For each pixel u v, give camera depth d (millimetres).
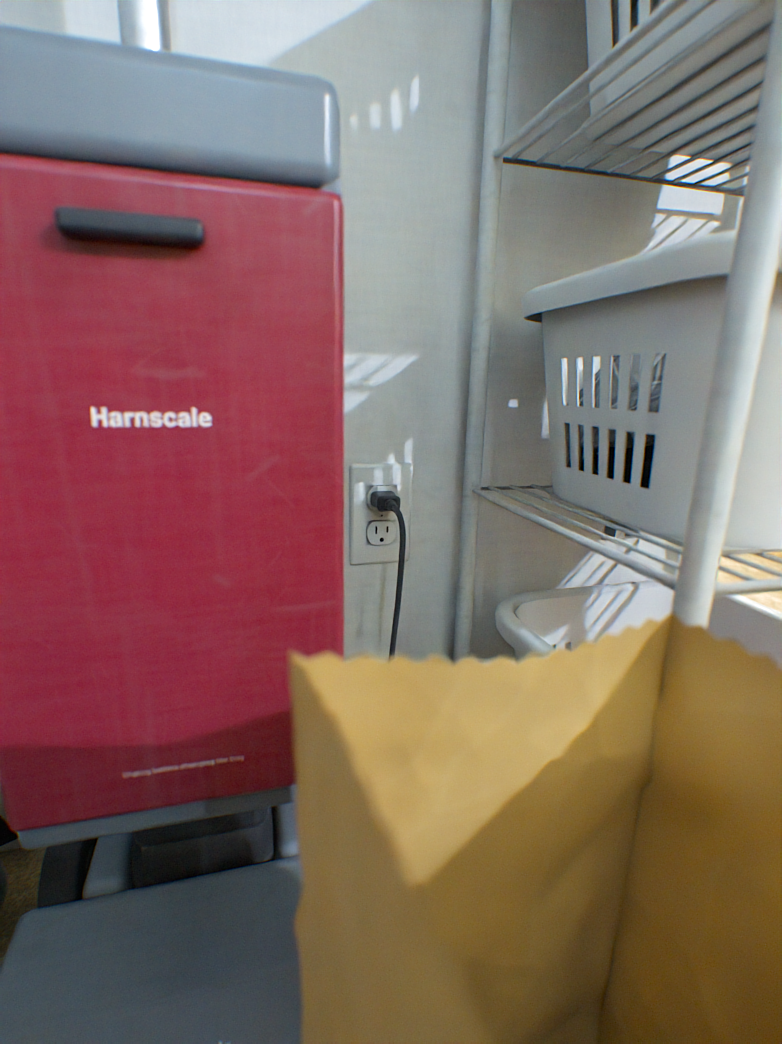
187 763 371
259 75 292
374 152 503
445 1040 90
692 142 466
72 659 332
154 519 323
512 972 267
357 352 546
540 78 524
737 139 455
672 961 258
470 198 536
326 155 310
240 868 460
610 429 437
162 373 304
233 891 437
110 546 321
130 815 385
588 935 284
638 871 282
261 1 451
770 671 209
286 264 306
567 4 513
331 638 374
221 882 443
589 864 273
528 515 468
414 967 102
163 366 303
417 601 639
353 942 140
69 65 269
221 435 321
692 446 353
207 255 294
